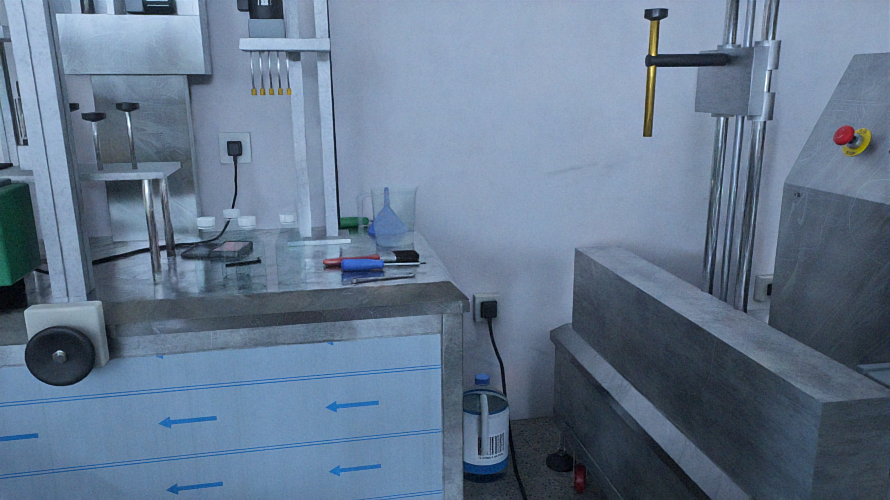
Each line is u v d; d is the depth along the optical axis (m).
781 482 1.074
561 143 2.139
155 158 1.804
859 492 1.027
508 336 2.264
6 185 1.332
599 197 2.204
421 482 1.519
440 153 2.078
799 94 2.244
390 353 1.433
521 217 2.173
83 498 1.389
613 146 2.172
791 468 1.049
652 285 1.530
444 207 2.120
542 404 2.347
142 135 1.785
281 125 1.975
